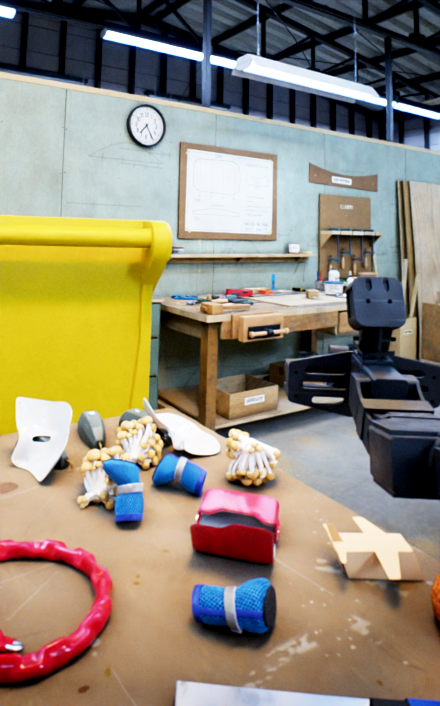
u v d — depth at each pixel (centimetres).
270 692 46.7
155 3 665.7
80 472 94.7
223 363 382.4
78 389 182.8
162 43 545.8
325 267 439.6
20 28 635.6
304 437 310.0
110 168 344.1
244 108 806.2
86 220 186.5
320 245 437.1
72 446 106.3
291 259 419.4
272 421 336.7
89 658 52.1
